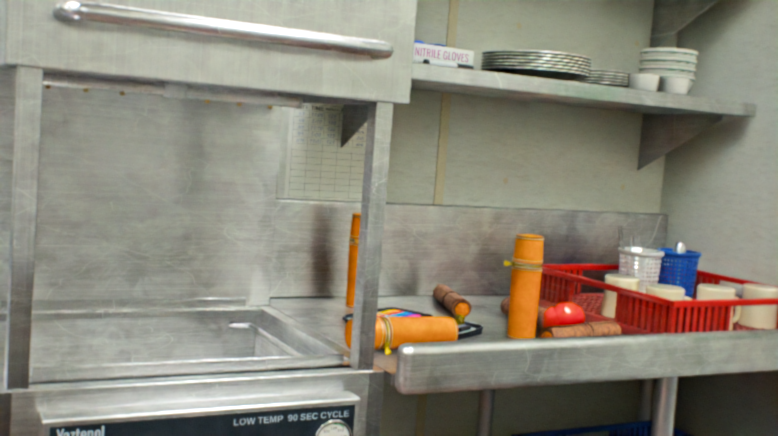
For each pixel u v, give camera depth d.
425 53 2.115
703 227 2.591
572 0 2.515
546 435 2.408
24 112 1.252
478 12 2.384
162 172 1.908
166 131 1.902
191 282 1.961
